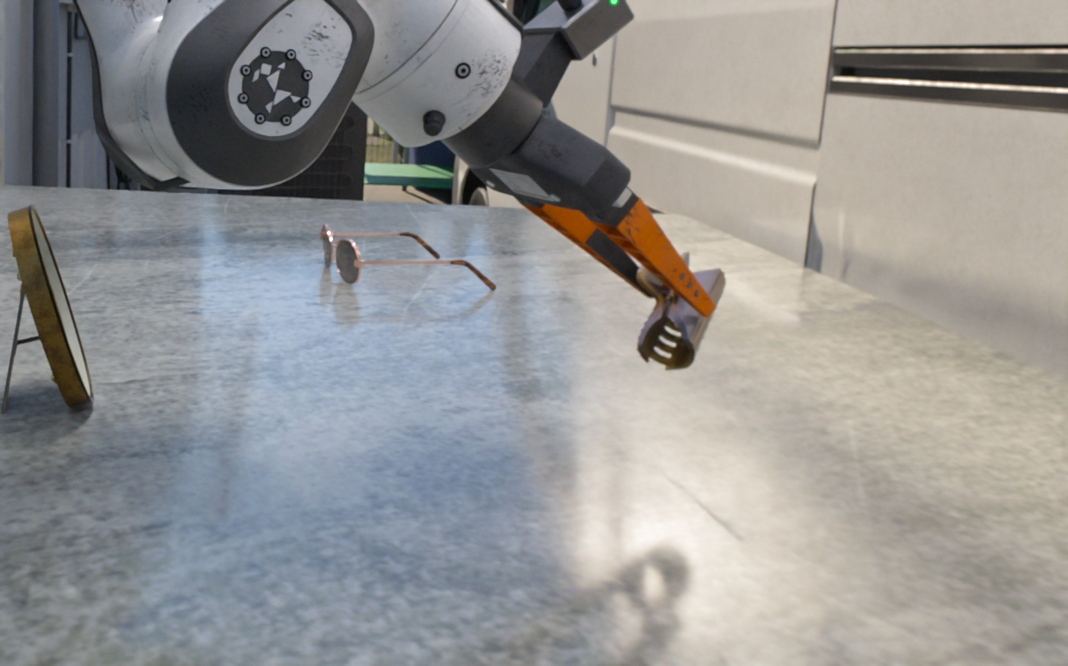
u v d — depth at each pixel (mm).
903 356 799
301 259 1105
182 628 397
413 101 489
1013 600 436
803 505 524
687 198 1599
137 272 1019
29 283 581
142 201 1487
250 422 618
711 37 1532
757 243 1350
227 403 650
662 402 676
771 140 1332
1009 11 886
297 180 2235
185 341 785
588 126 2157
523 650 389
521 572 447
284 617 407
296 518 493
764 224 1332
